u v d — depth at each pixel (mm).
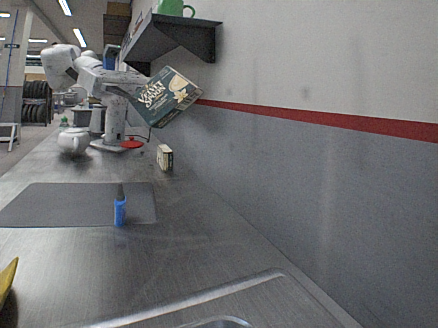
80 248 303
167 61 1066
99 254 292
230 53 522
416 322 147
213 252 303
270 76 384
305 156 293
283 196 320
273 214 333
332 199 243
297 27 327
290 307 205
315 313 196
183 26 581
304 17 313
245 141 437
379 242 187
